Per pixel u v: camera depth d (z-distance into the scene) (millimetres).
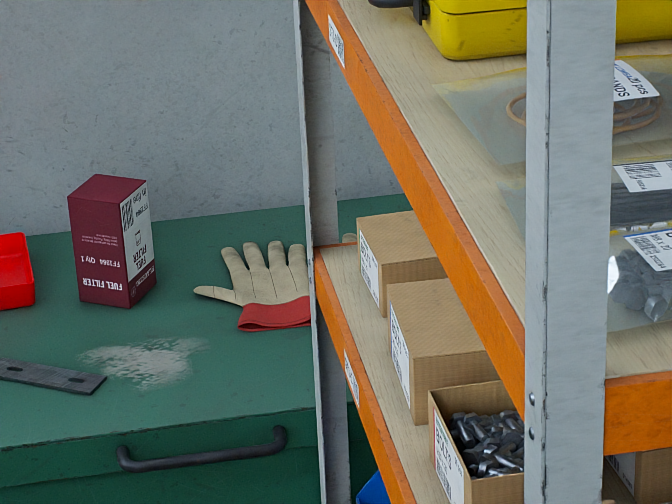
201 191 2576
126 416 2014
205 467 2041
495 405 1488
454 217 1139
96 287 2251
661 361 961
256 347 2145
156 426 1992
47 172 2521
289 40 2498
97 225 2206
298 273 2286
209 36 2475
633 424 955
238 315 2221
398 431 1540
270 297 2253
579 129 868
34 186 2527
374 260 1728
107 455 1996
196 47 2478
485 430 1446
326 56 1789
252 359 2119
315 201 1858
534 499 978
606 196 887
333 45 1537
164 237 2434
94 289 2254
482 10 1374
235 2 2459
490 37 1385
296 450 2052
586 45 849
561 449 951
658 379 946
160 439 1999
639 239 1034
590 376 933
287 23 2486
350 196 2623
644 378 948
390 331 1643
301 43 1743
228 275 2322
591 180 881
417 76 1368
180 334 2183
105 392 2064
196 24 2463
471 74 1367
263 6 2469
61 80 2465
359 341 1687
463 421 1458
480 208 1147
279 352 2131
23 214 2543
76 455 1989
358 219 1793
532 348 942
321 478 2000
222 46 2484
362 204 2503
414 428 1544
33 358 2144
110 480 2026
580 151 873
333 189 1856
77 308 2256
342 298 1768
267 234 2428
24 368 2113
